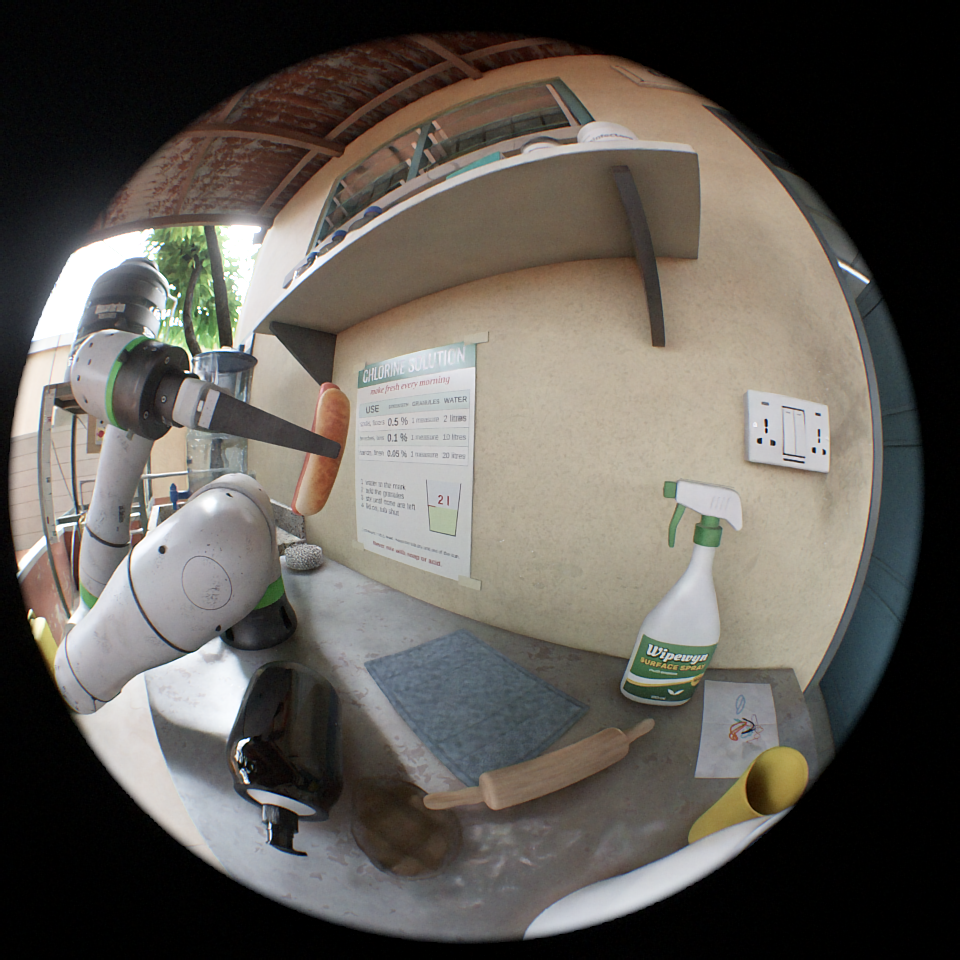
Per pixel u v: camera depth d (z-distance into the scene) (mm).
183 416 162
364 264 362
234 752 94
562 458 398
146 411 152
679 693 226
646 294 245
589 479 380
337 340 662
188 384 160
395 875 59
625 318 322
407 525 562
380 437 583
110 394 113
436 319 490
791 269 133
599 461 370
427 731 240
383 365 565
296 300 440
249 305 1228
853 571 122
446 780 178
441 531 518
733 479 268
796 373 186
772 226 118
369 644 400
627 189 146
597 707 266
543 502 419
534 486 424
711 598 223
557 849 86
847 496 142
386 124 550
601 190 176
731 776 85
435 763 199
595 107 180
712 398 274
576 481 390
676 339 288
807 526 196
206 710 173
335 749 153
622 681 286
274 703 154
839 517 154
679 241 215
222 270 1822
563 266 354
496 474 456
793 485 211
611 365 345
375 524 615
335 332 645
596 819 111
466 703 288
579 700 284
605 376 352
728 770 96
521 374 417
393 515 581
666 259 265
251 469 1105
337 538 714
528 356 408
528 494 430
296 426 219
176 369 174
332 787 115
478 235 303
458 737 234
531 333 400
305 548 681
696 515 301
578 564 396
